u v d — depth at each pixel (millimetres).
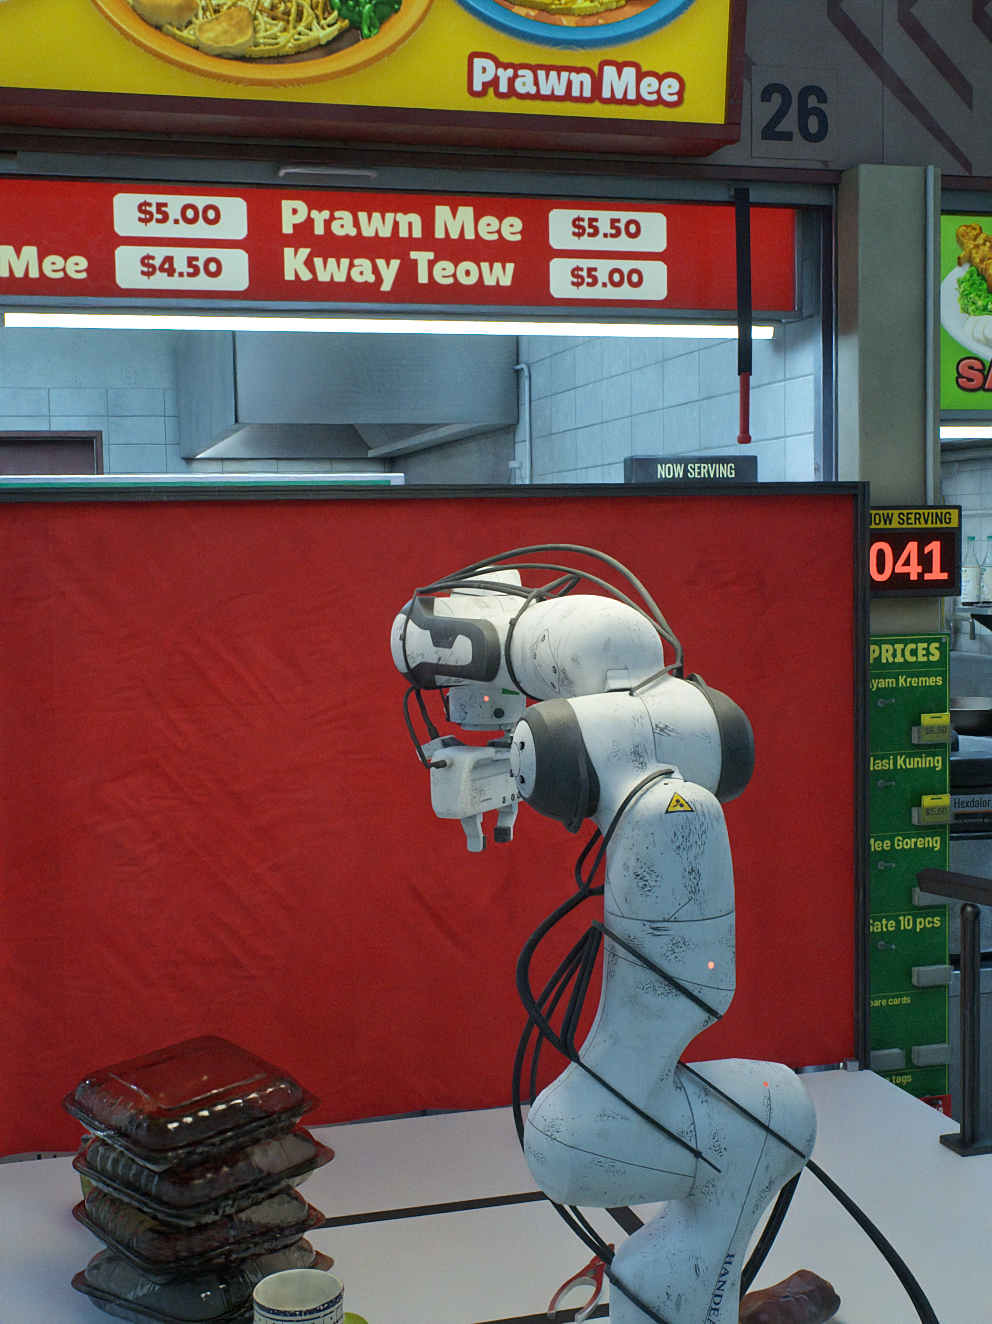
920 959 2817
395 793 2484
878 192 2716
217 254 2603
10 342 5886
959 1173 2242
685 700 1477
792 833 2673
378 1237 2068
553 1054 2589
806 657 2655
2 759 2330
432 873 2507
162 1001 2407
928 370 2748
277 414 4450
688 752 1449
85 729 2344
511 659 1624
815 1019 2707
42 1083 2376
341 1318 1614
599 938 1390
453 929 2513
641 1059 1374
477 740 2503
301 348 4455
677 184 2721
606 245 2766
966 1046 2315
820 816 2681
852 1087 2602
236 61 2362
